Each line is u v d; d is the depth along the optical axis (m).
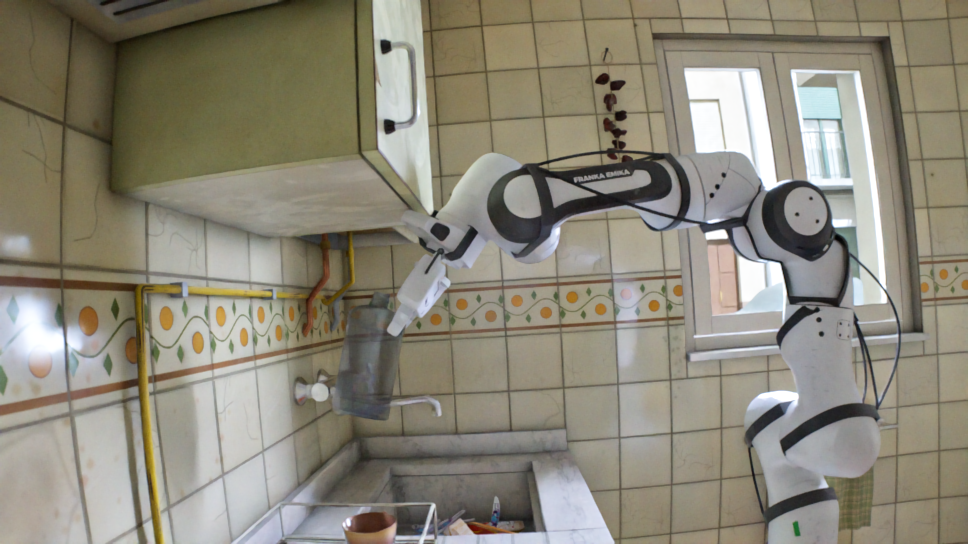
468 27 1.481
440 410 1.156
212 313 0.787
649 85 1.425
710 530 1.405
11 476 0.393
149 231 0.634
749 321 1.431
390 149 0.593
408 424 1.496
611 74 1.437
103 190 0.544
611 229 1.438
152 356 0.630
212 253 0.797
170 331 0.672
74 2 0.451
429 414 1.490
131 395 0.579
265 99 0.534
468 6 1.479
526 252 0.764
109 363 0.545
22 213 0.426
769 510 0.751
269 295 0.956
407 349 1.497
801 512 0.699
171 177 0.545
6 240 0.407
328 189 0.662
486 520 1.381
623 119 1.391
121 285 0.575
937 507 1.325
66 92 0.480
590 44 1.442
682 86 1.449
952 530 1.319
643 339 1.429
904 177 1.363
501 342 1.470
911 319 1.372
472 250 0.802
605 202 0.696
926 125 1.330
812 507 0.695
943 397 1.326
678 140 1.452
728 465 1.401
